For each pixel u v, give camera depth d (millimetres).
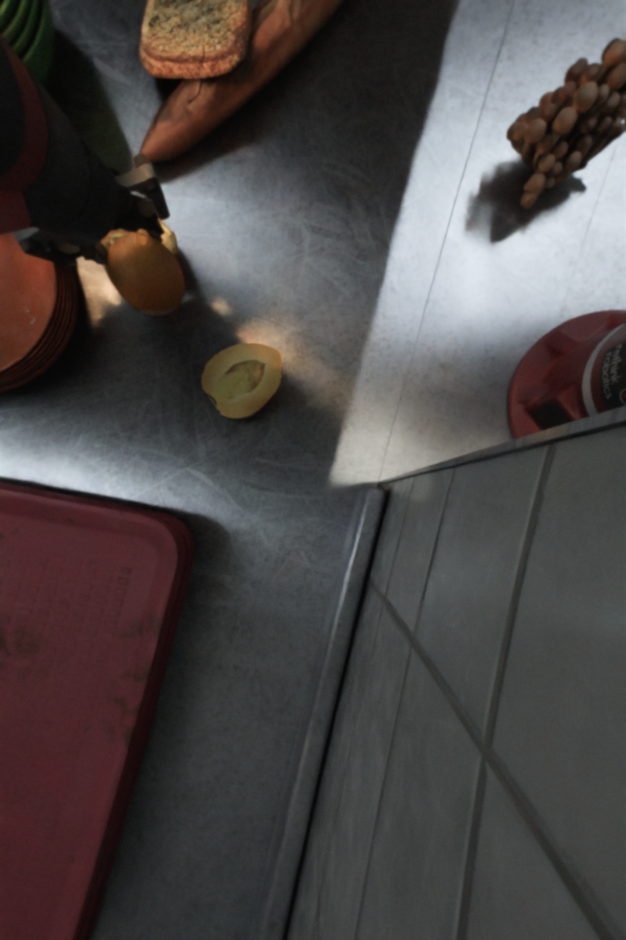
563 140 533
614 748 98
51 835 467
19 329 501
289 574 538
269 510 542
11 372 499
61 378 549
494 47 571
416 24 571
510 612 148
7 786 469
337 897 287
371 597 403
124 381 549
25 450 544
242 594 537
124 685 473
